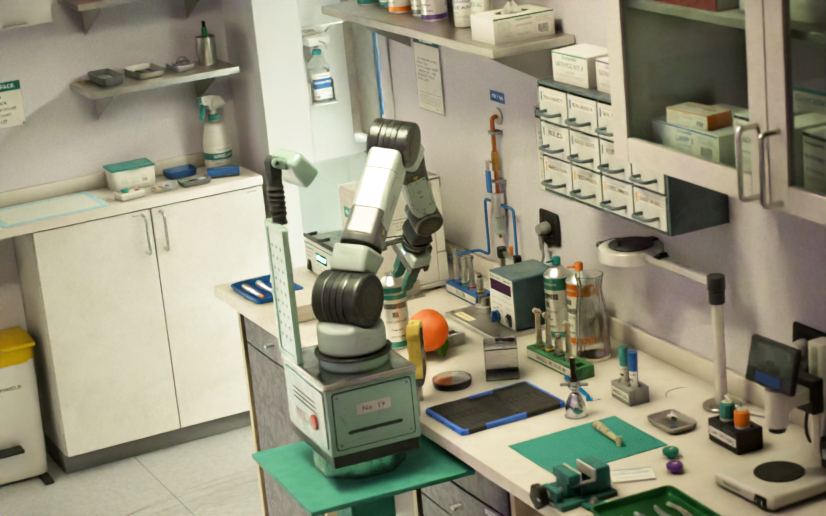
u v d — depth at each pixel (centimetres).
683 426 388.9
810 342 357.3
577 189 419.8
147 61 639.2
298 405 402.1
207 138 643.6
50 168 632.9
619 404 407.9
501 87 475.9
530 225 477.7
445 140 511.4
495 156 481.4
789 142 319.8
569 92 416.9
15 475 629.4
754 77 323.8
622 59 361.0
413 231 433.6
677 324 424.4
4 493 624.5
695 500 354.0
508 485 376.6
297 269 526.9
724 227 399.2
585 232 453.1
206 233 631.1
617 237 430.5
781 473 357.6
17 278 636.5
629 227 434.2
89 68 631.0
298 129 635.9
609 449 384.1
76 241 611.9
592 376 424.9
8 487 629.1
